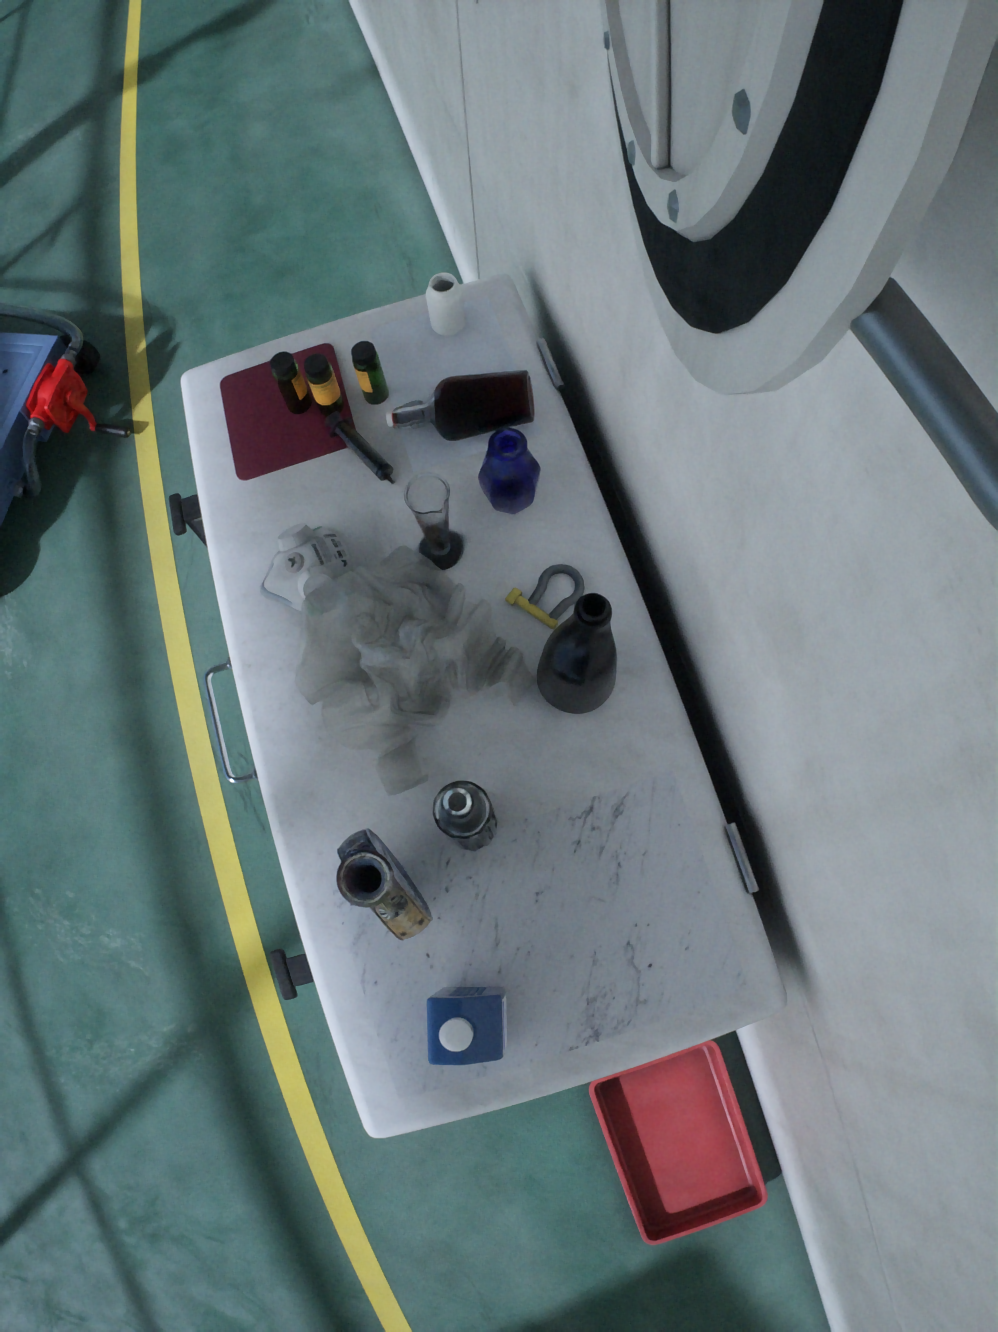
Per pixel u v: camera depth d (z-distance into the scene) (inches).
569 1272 51.00
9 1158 52.40
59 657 65.46
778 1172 53.07
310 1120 54.81
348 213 78.72
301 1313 49.46
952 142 4.07
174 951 58.56
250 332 74.47
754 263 7.73
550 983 35.72
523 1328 49.35
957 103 3.79
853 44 4.51
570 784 38.35
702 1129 54.29
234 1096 55.29
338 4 92.28
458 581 41.27
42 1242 50.06
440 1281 50.79
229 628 40.83
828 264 6.00
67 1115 54.12
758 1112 54.63
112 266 78.04
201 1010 57.25
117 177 82.63
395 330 45.71
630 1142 54.16
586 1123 54.78
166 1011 57.16
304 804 38.21
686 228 9.74
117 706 64.19
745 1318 48.99
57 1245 50.09
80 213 81.11
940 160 4.22
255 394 44.53
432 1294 50.39
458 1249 51.71
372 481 42.93
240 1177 53.25
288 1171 53.55
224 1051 56.34
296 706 39.56
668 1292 50.16
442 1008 30.22
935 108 3.85
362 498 42.66
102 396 72.97
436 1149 54.27
